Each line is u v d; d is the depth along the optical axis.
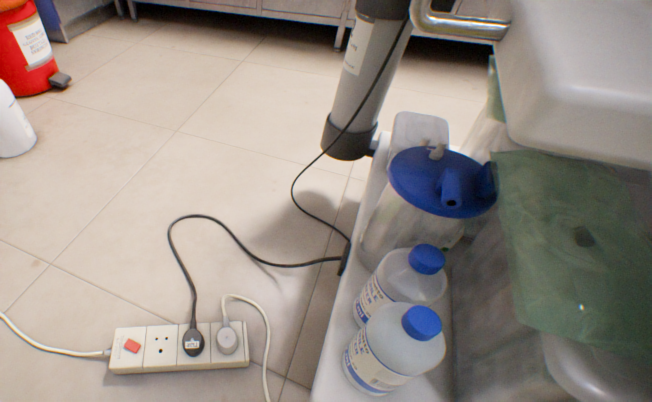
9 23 1.088
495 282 0.487
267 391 0.559
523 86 0.124
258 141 1.043
